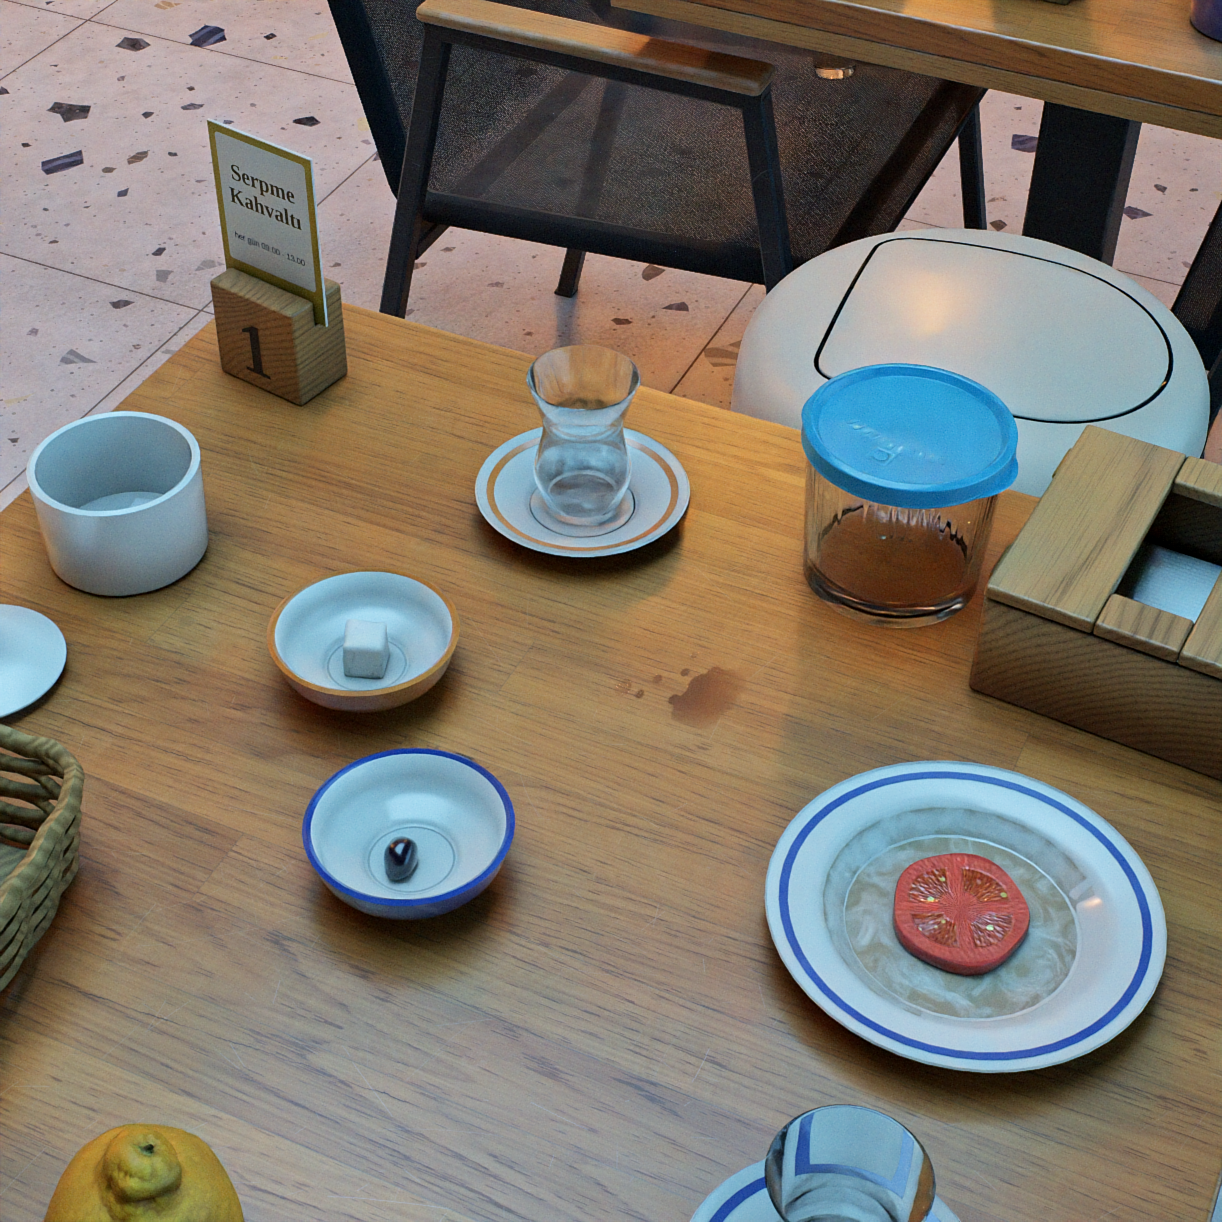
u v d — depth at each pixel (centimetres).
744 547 107.2
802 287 131.7
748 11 159.4
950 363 123.5
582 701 98.5
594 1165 79.3
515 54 174.3
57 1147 79.6
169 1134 73.1
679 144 201.9
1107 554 96.8
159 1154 70.4
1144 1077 82.7
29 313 254.9
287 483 110.7
